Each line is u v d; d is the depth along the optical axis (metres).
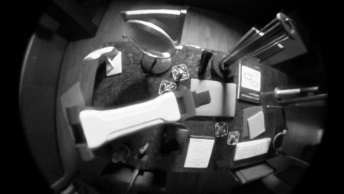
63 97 1.190
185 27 1.342
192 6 1.380
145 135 0.505
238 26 1.394
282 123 0.543
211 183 1.212
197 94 0.277
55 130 1.112
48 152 0.824
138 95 0.516
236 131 0.524
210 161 0.508
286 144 1.304
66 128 1.166
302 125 1.356
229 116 0.513
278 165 1.268
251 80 0.535
